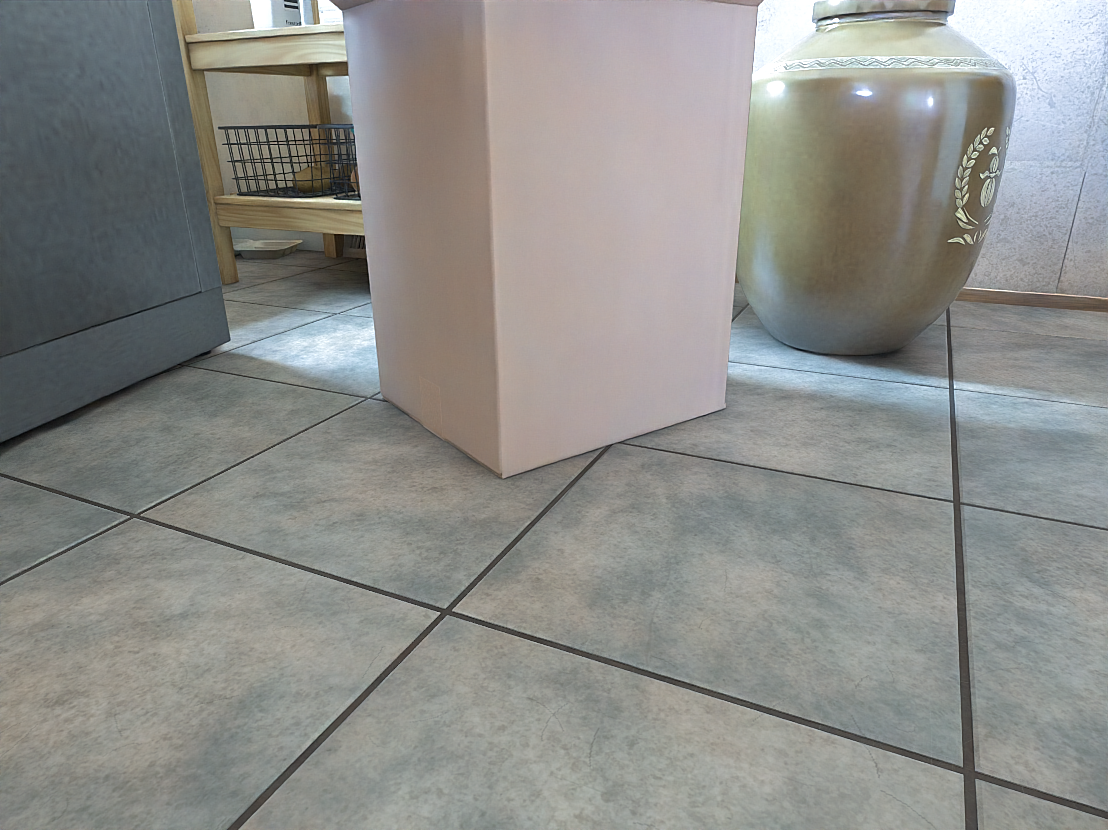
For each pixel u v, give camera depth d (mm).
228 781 417
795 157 990
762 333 1249
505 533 661
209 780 418
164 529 675
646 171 743
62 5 858
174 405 970
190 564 621
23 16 813
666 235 785
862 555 620
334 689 483
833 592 573
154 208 1018
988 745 433
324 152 1881
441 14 650
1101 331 1234
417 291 818
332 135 1897
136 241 992
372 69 785
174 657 514
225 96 2063
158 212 1026
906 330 1074
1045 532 651
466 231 700
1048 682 480
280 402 975
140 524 684
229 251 1666
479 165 655
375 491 739
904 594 570
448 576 600
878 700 468
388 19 731
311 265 1884
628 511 695
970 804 399
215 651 519
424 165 739
